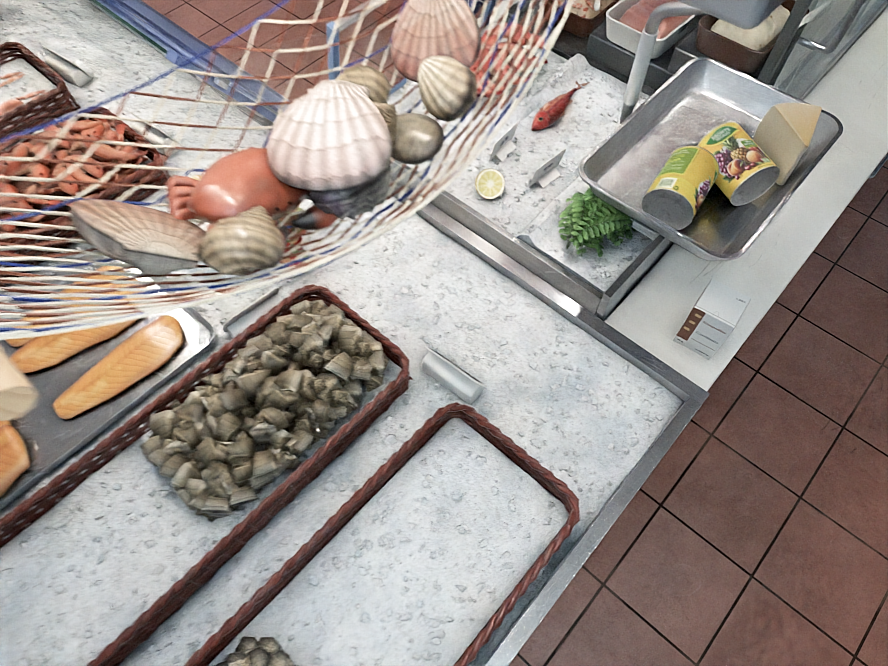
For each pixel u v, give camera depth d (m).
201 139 1.178
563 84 1.286
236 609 0.719
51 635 0.685
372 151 0.496
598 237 1.001
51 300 0.367
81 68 1.219
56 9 1.441
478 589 0.710
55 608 0.699
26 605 0.702
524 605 0.722
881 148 1.237
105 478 0.781
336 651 0.676
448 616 0.695
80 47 1.328
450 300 0.953
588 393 0.871
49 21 1.381
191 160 1.124
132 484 0.777
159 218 0.468
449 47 0.568
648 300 1.066
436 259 0.996
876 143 1.245
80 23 1.420
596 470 0.812
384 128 0.508
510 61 1.303
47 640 0.682
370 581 0.717
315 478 0.797
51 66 1.240
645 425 0.841
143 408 0.797
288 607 0.702
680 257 1.112
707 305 0.929
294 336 0.833
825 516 1.740
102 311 0.367
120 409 0.857
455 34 0.563
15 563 0.726
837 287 2.133
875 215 2.291
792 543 1.705
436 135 0.552
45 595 0.707
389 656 0.675
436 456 0.797
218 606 0.721
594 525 0.741
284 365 0.829
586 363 0.893
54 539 0.742
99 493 0.770
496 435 0.780
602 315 1.027
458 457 0.799
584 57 1.317
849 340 2.025
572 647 1.589
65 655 0.673
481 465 0.791
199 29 2.994
